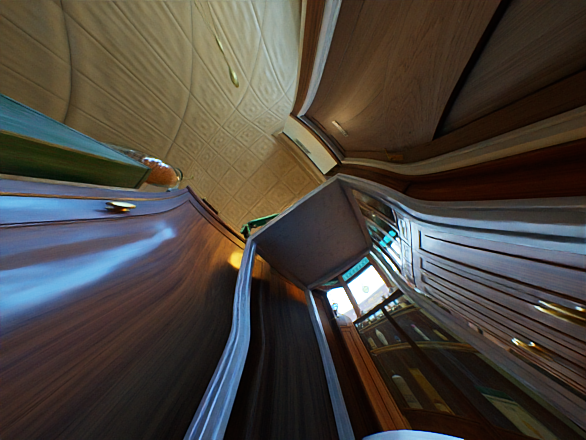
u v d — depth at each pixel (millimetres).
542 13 401
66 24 1991
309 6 567
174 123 2225
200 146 2453
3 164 392
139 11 1937
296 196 3615
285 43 2060
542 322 547
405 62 478
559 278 381
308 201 615
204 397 180
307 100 833
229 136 2547
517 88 434
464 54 431
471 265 472
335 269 887
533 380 323
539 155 419
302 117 1298
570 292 402
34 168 405
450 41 435
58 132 412
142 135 2289
